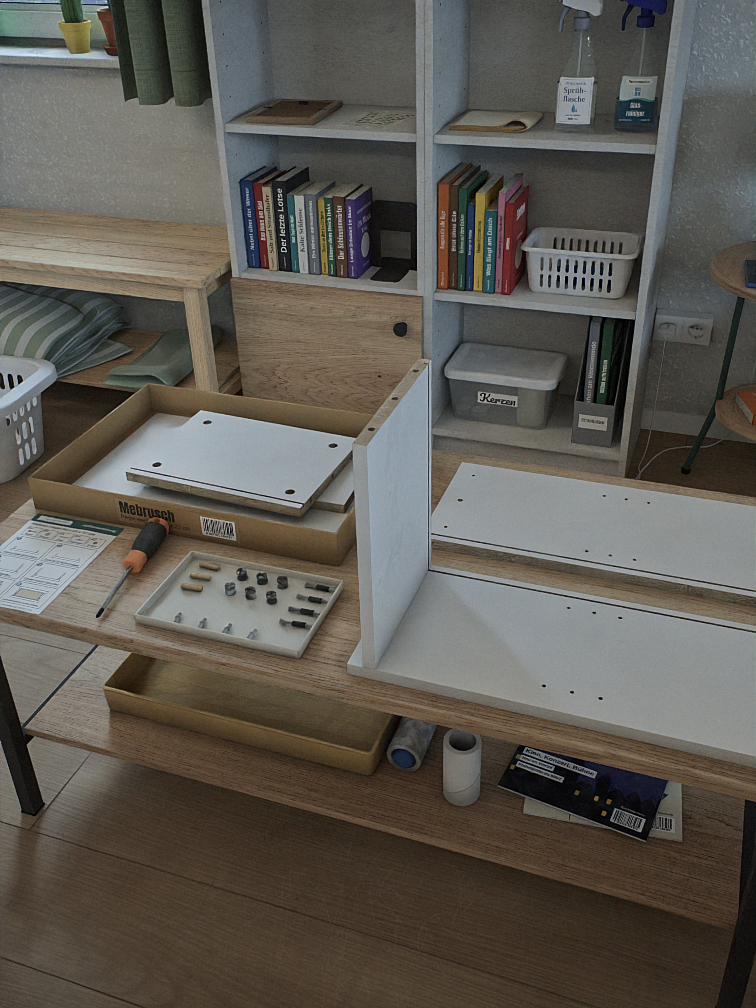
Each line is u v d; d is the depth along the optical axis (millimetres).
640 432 2632
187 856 1529
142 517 1453
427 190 2193
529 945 1389
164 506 1427
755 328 2423
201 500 1517
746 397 2265
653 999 1320
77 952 1401
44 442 2676
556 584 1325
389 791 1414
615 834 1342
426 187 2191
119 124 2731
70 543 1438
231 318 2926
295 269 2455
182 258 2513
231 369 2721
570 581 1330
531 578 1338
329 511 1481
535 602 1268
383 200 2387
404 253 2563
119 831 1574
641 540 1379
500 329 2608
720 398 2311
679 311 2458
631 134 2078
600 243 2326
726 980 1239
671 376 2556
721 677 1143
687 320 2428
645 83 2036
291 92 2479
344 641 1238
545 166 2359
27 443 2660
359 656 1190
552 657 1179
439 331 2424
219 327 2897
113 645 1271
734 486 2391
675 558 1341
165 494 1535
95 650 1692
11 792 1648
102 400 2884
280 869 1504
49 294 2876
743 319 2422
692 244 2374
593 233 2322
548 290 2282
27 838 1568
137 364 2751
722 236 2342
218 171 2700
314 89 2455
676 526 1406
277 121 2261
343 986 1346
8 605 1320
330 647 1229
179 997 1340
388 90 2394
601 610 1251
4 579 1369
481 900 1450
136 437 1695
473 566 1365
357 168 2519
